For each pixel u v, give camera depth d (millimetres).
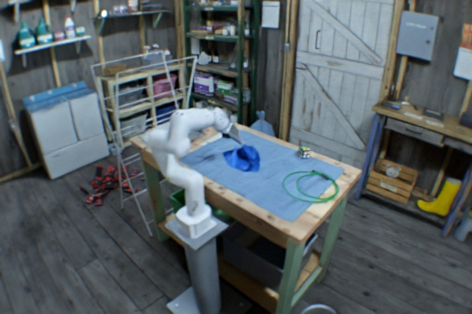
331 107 2896
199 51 3779
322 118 3038
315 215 1113
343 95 2773
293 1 2626
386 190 2358
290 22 2750
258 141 1665
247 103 3393
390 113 2042
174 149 953
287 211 1126
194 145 1610
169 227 1223
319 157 1519
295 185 1286
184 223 1161
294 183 1300
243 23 2814
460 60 1851
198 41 3719
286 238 1041
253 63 3182
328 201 1187
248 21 2956
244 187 1255
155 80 3772
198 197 1136
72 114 2661
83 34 2732
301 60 2913
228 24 3129
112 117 3417
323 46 2708
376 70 2431
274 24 2876
